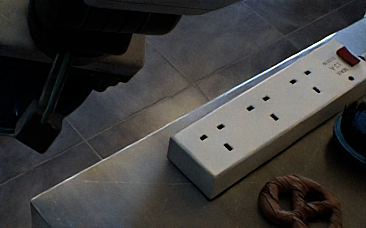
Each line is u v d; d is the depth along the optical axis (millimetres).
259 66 1937
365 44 812
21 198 1584
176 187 655
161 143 687
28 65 529
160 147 684
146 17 399
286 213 631
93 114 1765
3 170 1628
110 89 1825
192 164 643
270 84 706
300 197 644
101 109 1778
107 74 541
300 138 710
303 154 697
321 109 695
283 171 681
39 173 1633
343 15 2116
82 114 1761
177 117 1787
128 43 463
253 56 1961
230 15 2062
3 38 484
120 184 651
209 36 1995
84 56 471
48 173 1635
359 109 698
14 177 1618
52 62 516
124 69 524
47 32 444
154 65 1898
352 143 681
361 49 806
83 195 639
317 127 722
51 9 381
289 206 655
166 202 643
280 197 660
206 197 652
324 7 2131
